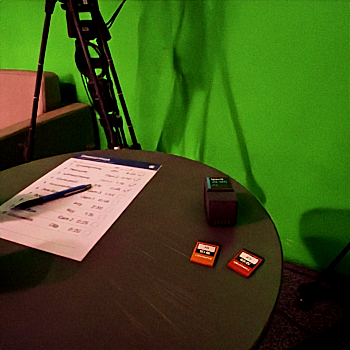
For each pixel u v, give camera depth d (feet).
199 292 1.159
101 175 2.000
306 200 4.018
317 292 4.033
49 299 1.143
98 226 1.520
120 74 4.640
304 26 3.196
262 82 3.666
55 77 4.780
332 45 3.139
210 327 1.028
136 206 1.681
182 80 4.173
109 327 1.036
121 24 4.272
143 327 1.034
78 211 1.645
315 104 3.475
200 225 1.518
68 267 1.290
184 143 4.590
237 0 3.414
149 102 4.593
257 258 1.293
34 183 1.927
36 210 1.664
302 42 3.273
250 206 1.654
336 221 3.929
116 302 1.128
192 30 3.818
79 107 4.924
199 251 1.338
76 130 4.929
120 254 1.352
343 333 3.476
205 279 1.215
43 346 0.971
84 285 1.203
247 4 3.381
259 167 4.151
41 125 4.319
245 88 3.797
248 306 1.097
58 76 5.305
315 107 3.489
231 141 4.193
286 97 3.602
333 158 3.624
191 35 3.851
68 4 2.656
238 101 3.910
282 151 3.901
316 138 3.628
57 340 0.992
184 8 3.748
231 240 1.415
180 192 1.798
